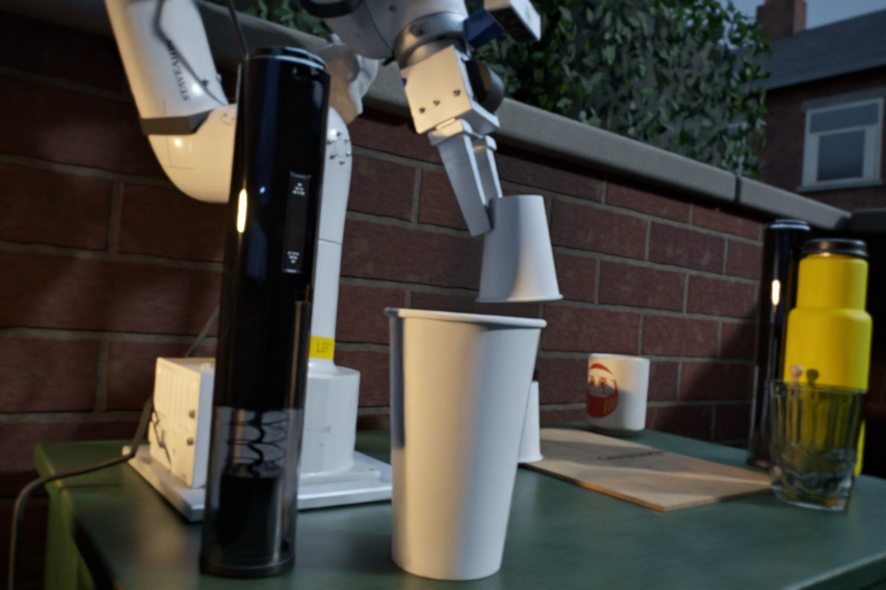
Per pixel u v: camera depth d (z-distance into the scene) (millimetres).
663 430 1159
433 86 629
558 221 995
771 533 488
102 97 639
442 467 355
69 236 627
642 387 872
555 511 506
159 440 503
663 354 1151
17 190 601
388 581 352
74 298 631
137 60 533
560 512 504
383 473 537
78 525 405
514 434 369
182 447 472
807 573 408
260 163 341
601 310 1056
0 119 591
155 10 529
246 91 346
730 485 617
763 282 749
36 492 618
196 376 457
